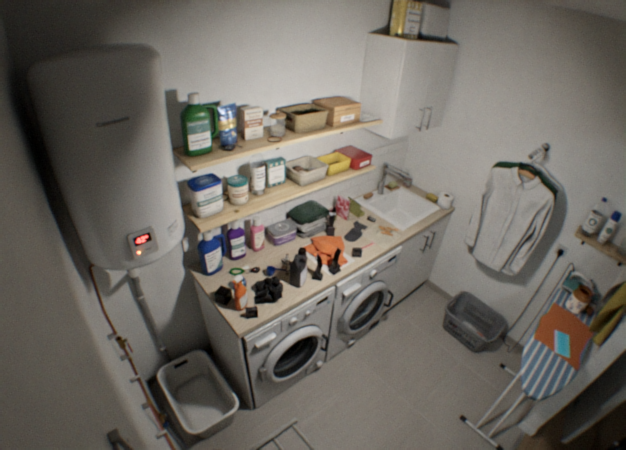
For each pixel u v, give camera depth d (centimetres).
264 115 173.9
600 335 142.1
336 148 224.4
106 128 84.9
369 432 198.6
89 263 144.4
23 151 73.0
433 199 266.4
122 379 100.2
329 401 216.0
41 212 75.2
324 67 183.3
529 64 181.2
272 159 182.6
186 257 183.3
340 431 198.5
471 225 225.1
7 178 48.6
